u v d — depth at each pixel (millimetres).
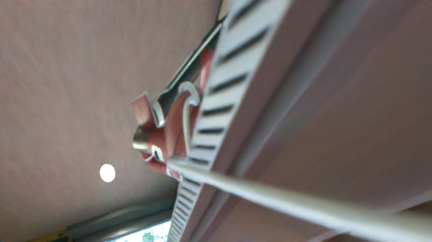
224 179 76
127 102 1481
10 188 1793
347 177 267
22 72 1168
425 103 173
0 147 1463
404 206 574
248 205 238
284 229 455
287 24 68
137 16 1149
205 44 446
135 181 2287
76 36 1123
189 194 157
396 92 146
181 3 1181
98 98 1392
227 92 90
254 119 96
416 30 111
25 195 1917
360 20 69
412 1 72
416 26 109
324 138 163
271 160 120
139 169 2134
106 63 1253
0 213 2022
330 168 222
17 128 1389
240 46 82
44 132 1464
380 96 144
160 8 1161
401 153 253
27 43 1091
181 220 195
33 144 1513
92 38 1149
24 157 1580
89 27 1115
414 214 651
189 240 250
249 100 85
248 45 79
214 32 436
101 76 1295
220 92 95
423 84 150
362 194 380
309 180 232
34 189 1888
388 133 195
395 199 535
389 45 111
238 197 152
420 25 109
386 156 246
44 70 1187
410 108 171
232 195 145
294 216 370
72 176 1900
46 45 1114
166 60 1357
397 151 243
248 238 416
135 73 1349
